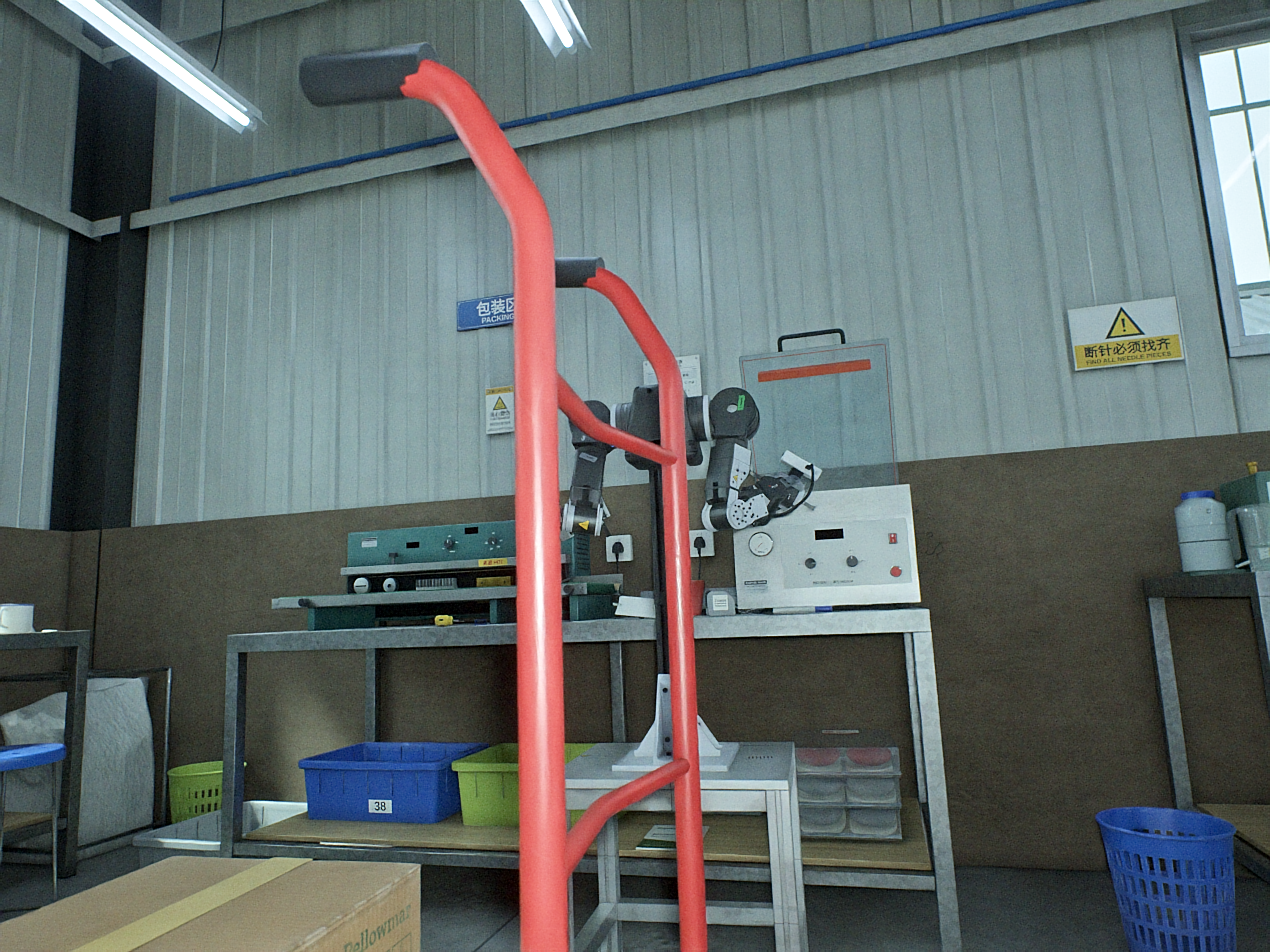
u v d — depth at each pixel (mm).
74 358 3754
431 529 2794
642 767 1565
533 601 451
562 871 436
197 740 3214
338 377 3418
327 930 689
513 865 2039
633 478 2996
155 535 3411
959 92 2835
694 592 2264
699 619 1985
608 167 3199
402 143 3495
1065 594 2419
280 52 3759
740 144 3055
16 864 2825
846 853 1905
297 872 834
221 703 3206
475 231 3332
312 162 3619
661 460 776
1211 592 1881
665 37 3205
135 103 3823
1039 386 2647
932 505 2558
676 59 3178
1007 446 2649
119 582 3431
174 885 809
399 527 3087
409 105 3511
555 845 434
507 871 2525
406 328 3362
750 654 2655
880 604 2562
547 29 2549
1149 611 2319
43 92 3747
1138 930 1752
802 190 2962
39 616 3381
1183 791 2233
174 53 2613
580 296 3157
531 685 444
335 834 2263
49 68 3786
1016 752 2399
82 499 3674
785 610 1964
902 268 2809
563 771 446
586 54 3292
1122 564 2387
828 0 3033
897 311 2807
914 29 2923
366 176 3401
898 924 1991
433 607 2726
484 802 2294
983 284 2734
